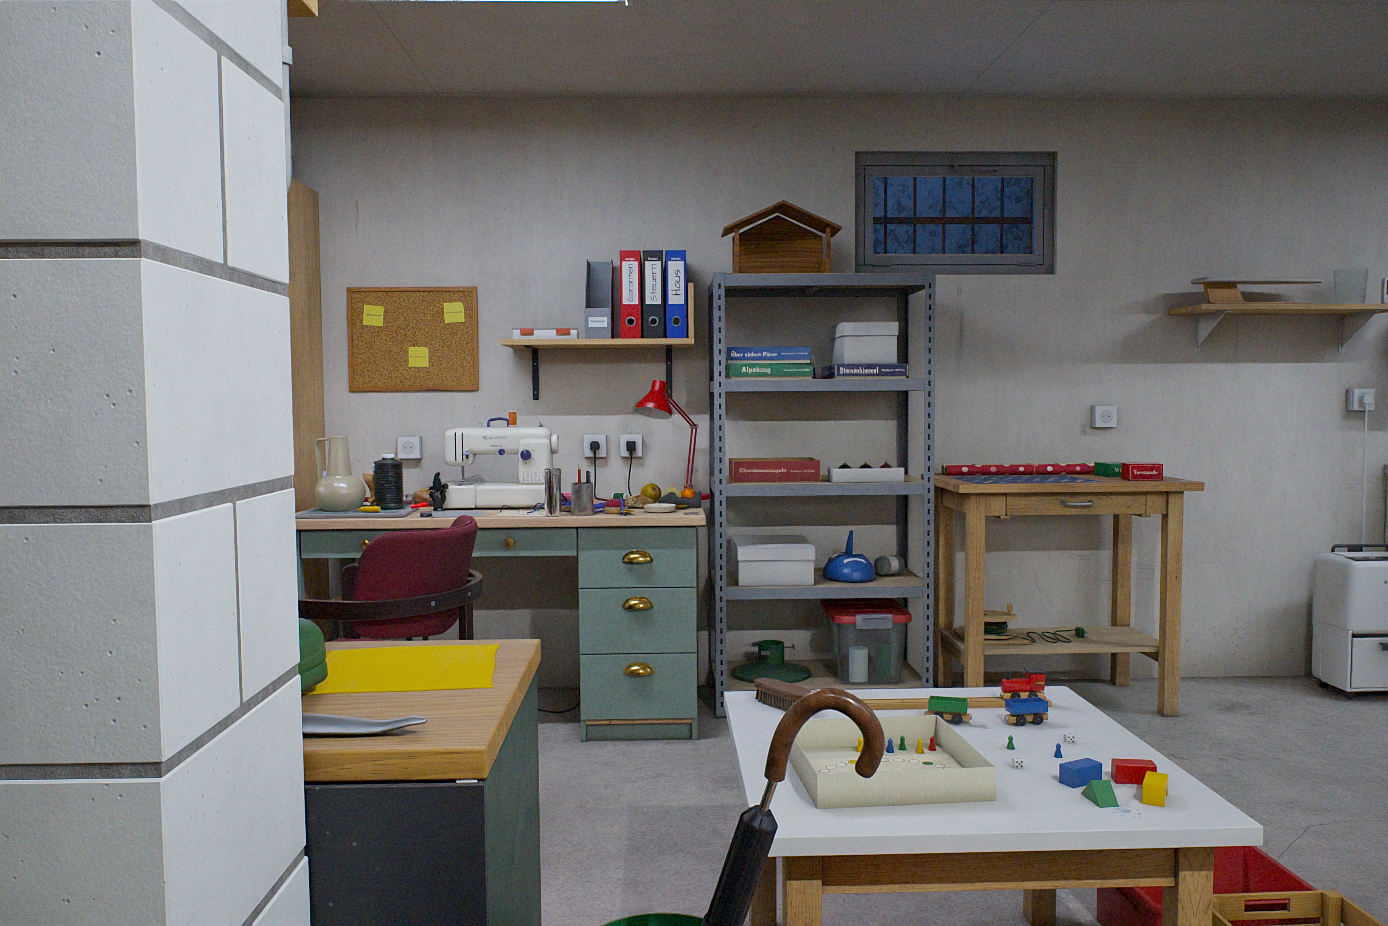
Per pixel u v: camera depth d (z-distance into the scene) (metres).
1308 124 4.287
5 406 0.631
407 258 4.207
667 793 3.157
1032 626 4.378
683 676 3.616
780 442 4.299
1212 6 3.240
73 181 0.623
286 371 0.868
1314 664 4.224
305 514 3.554
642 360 4.261
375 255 4.203
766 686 2.277
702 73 3.888
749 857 1.235
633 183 4.217
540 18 3.313
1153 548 4.374
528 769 1.210
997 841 1.606
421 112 4.175
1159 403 4.338
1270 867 2.293
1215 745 3.549
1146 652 4.052
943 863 1.665
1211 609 4.397
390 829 0.910
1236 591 4.396
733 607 4.334
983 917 2.389
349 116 4.167
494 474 4.270
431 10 3.236
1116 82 4.027
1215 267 4.311
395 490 3.675
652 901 2.478
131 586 0.640
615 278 4.238
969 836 1.604
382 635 2.664
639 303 3.953
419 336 4.218
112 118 0.622
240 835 0.764
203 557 0.705
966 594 3.849
